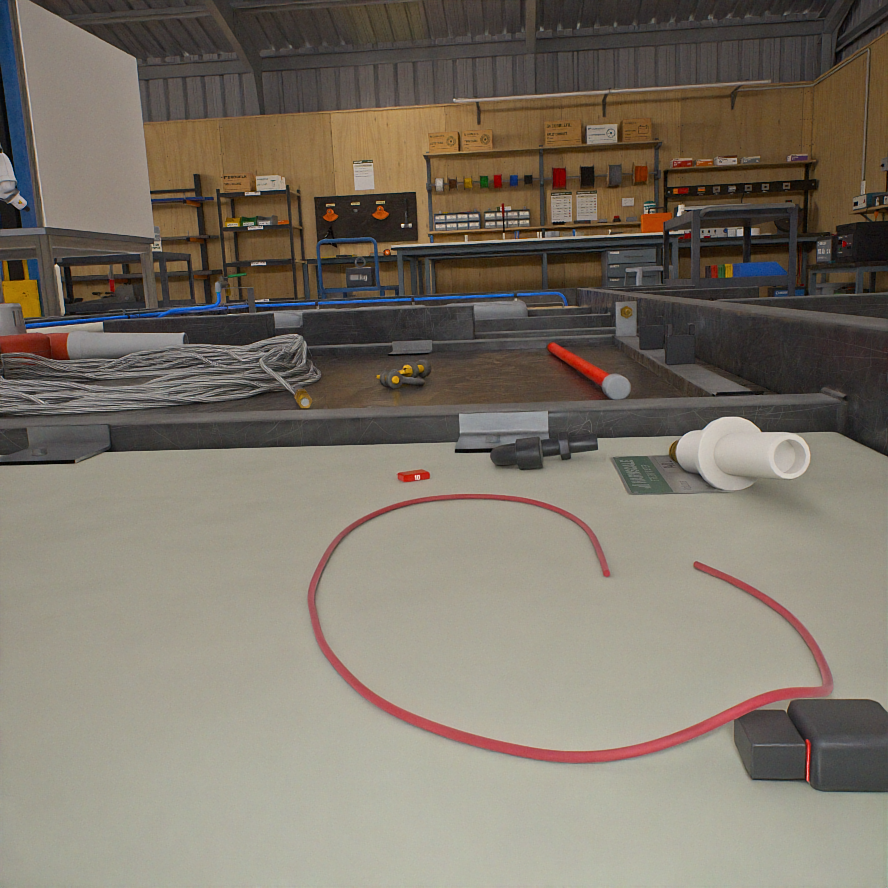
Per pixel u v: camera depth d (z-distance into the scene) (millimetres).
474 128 8838
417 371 1094
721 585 348
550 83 8947
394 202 9025
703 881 179
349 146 8972
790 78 8755
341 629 320
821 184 8370
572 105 8719
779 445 448
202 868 190
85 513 511
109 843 200
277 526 464
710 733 237
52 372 1245
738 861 185
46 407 909
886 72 6844
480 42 8861
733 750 228
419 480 558
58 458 675
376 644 305
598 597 341
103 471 633
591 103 8701
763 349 897
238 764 231
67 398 938
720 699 255
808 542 397
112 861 194
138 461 665
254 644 310
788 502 467
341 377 1167
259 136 9025
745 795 208
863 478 512
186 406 935
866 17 7634
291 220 8714
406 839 197
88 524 485
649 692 261
